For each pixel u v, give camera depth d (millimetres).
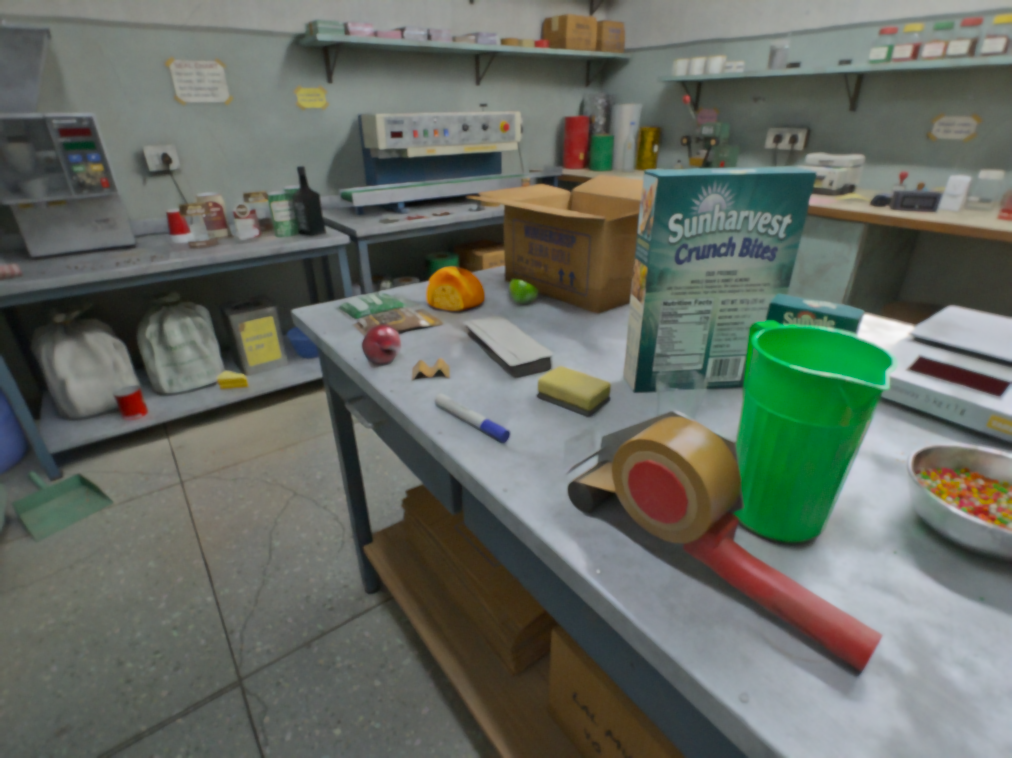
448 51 2683
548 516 538
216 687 1222
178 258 1892
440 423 698
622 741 792
